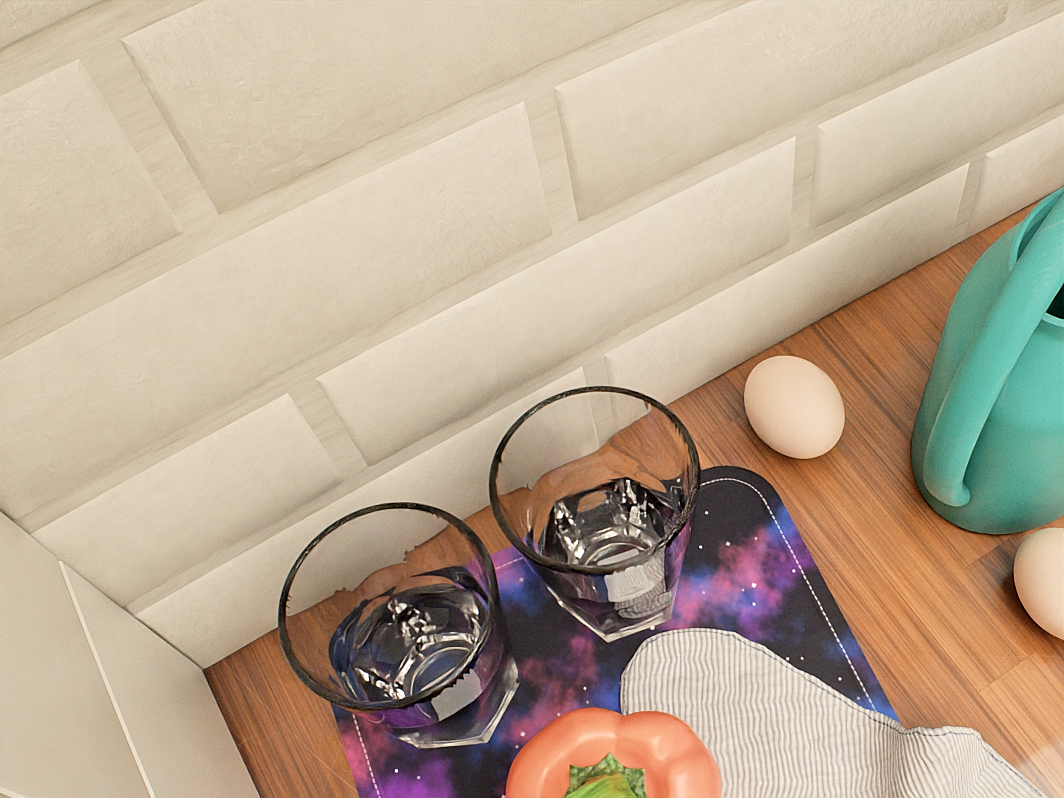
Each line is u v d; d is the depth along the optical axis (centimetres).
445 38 30.2
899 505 51.3
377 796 44.4
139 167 27.6
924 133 48.6
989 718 46.6
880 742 45.0
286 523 43.4
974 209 57.3
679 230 43.7
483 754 45.3
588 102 35.4
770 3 36.8
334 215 32.8
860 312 56.4
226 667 47.1
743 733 45.6
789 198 46.4
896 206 52.3
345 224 33.3
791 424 48.9
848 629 48.2
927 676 47.5
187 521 39.2
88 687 32.3
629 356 48.6
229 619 45.5
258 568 44.0
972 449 41.0
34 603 31.7
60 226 27.2
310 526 44.1
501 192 36.3
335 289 35.1
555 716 46.2
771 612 48.5
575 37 33.0
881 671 47.5
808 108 42.4
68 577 36.1
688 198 42.5
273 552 43.9
